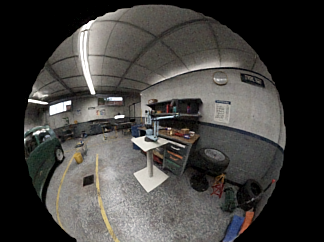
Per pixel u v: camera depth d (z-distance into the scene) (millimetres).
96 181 880
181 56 1298
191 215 439
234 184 574
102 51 701
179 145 998
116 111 5199
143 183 1055
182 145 957
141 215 504
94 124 3795
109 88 3784
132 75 2722
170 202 701
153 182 1088
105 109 4455
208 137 1063
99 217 299
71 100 2254
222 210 295
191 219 381
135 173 1287
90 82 1716
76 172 854
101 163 1430
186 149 915
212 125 965
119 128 5799
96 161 1458
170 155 1182
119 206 576
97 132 4080
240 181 479
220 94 703
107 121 4629
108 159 1651
